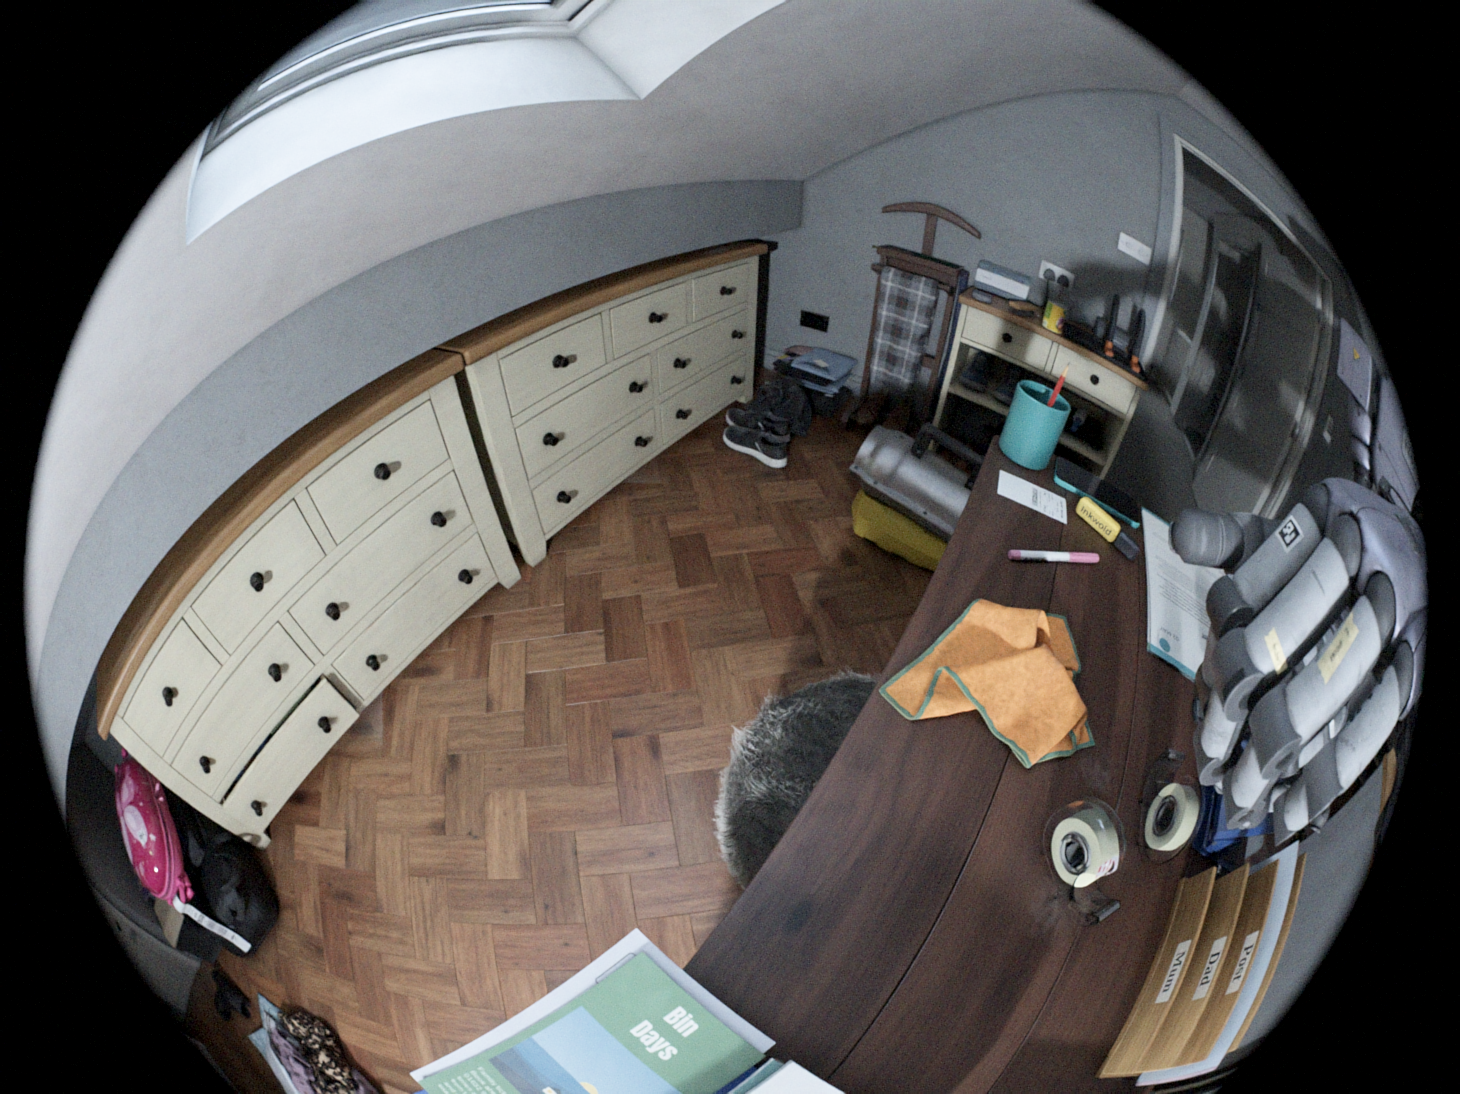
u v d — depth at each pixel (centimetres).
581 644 140.2
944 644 40.9
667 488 184.7
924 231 154.0
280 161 19.4
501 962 82.6
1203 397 259.6
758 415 202.2
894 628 145.2
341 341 70.3
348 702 110.3
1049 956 23.1
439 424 104.5
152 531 42.5
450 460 112.6
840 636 143.3
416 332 85.6
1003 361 176.0
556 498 153.6
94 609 26.1
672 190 120.4
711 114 78.2
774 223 170.6
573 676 133.4
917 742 35.5
